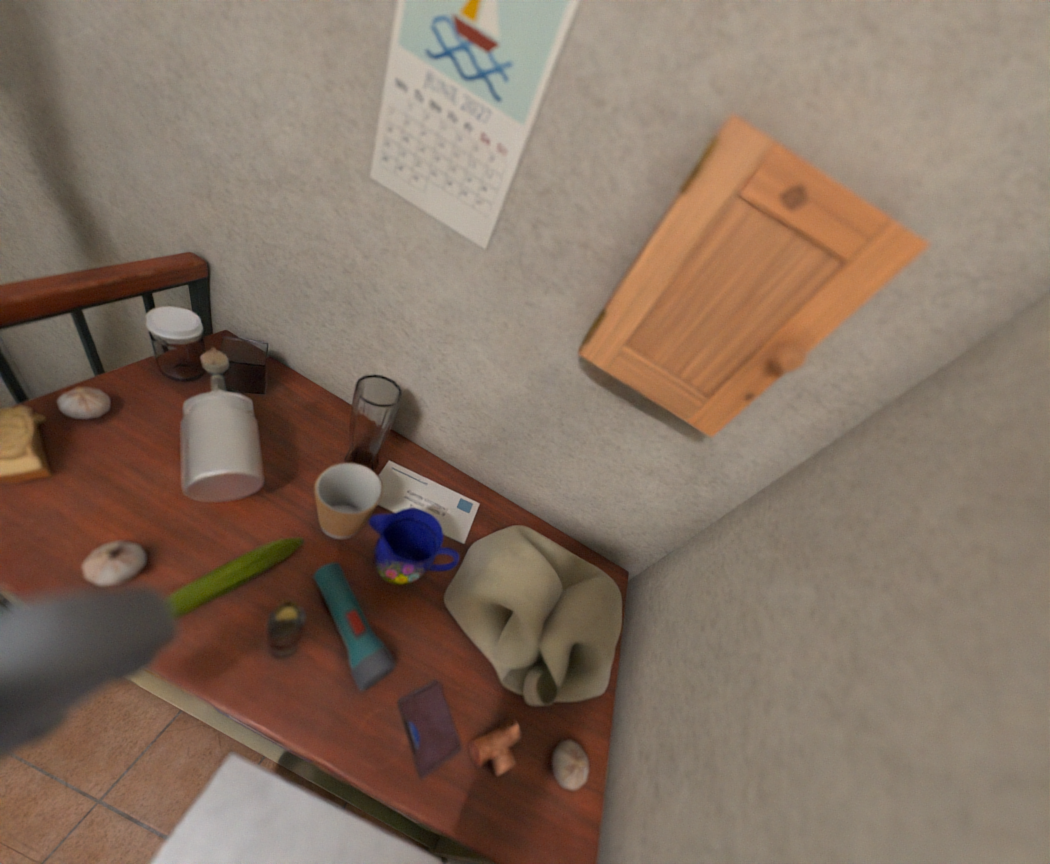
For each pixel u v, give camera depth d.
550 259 0.579
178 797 0.907
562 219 0.544
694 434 0.667
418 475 0.833
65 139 0.726
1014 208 0.406
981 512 0.378
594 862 0.531
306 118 0.573
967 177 0.404
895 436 0.507
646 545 0.855
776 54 0.397
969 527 0.380
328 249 0.685
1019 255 0.425
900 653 0.374
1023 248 0.421
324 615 0.587
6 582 0.467
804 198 0.386
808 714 0.417
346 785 0.998
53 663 0.183
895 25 0.365
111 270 0.659
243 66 0.560
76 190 0.788
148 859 0.836
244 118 0.601
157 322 0.658
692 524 0.781
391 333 0.745
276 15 0.512
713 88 0.425
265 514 0.647
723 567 0.665
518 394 0.734
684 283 0.466
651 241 0.448
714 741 0.499
